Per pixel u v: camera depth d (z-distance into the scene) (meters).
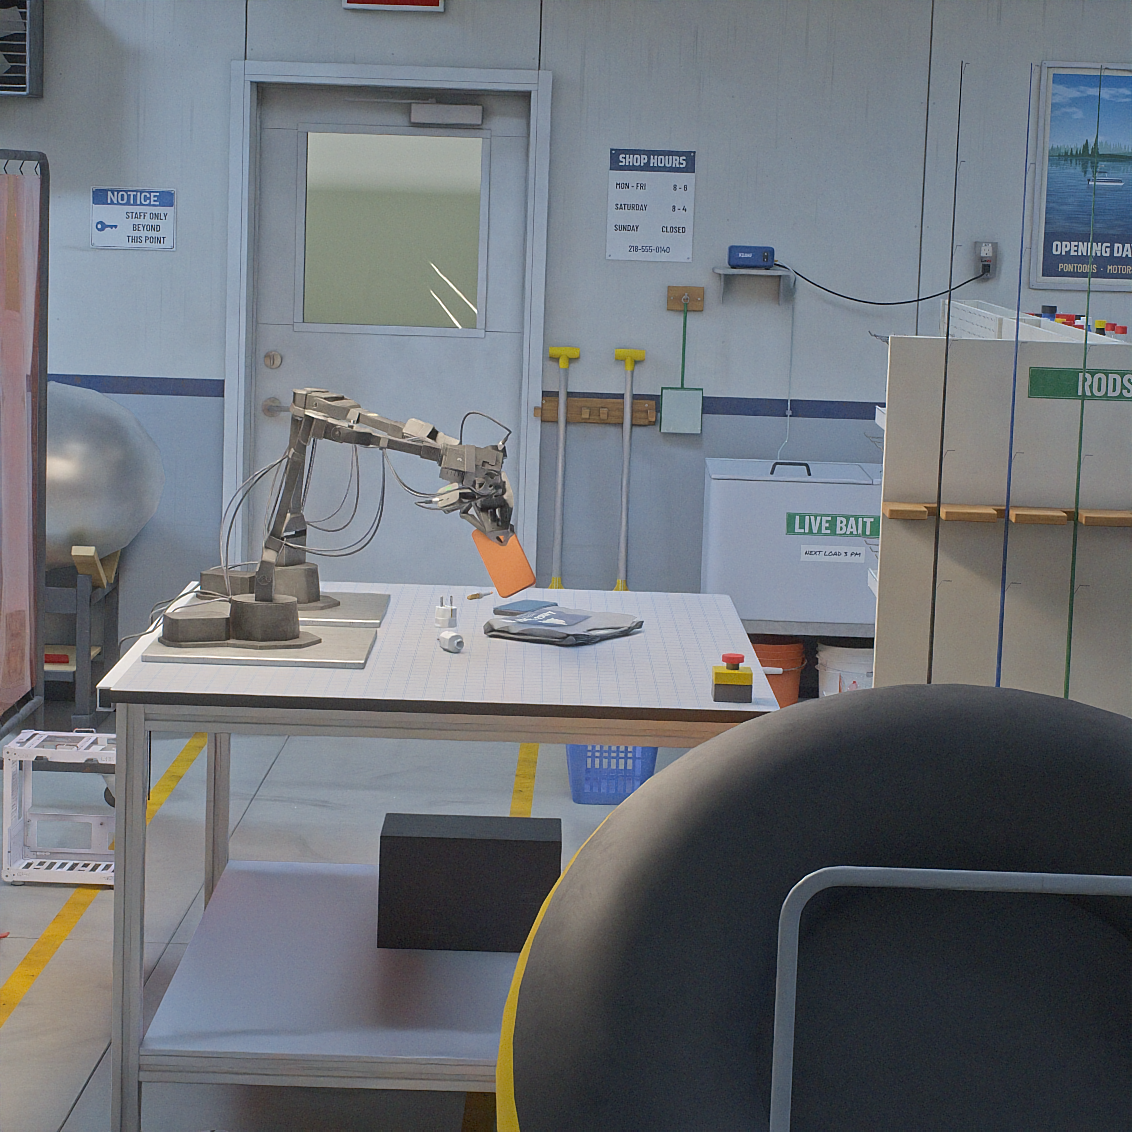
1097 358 5.645
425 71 9.550
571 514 9.770
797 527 9.181
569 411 9.705
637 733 5.105
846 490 9.164
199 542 9.801
